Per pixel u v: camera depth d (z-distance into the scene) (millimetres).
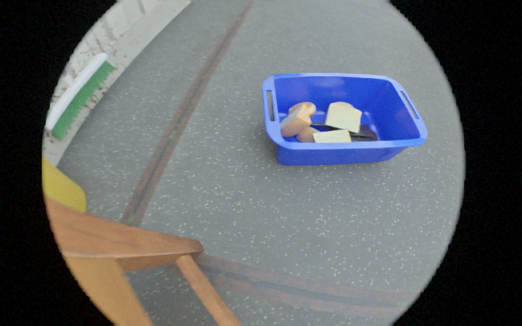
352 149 449
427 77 827
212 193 560
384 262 461
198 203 546
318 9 1139
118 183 577
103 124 695
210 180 579
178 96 751
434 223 500
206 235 505
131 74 836
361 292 431
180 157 619
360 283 441
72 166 608
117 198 554
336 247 485
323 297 430
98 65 658
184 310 420
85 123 702
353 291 433
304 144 452
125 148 639
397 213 521
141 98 754
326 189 561
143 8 848
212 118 694
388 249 476
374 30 1027
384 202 538
